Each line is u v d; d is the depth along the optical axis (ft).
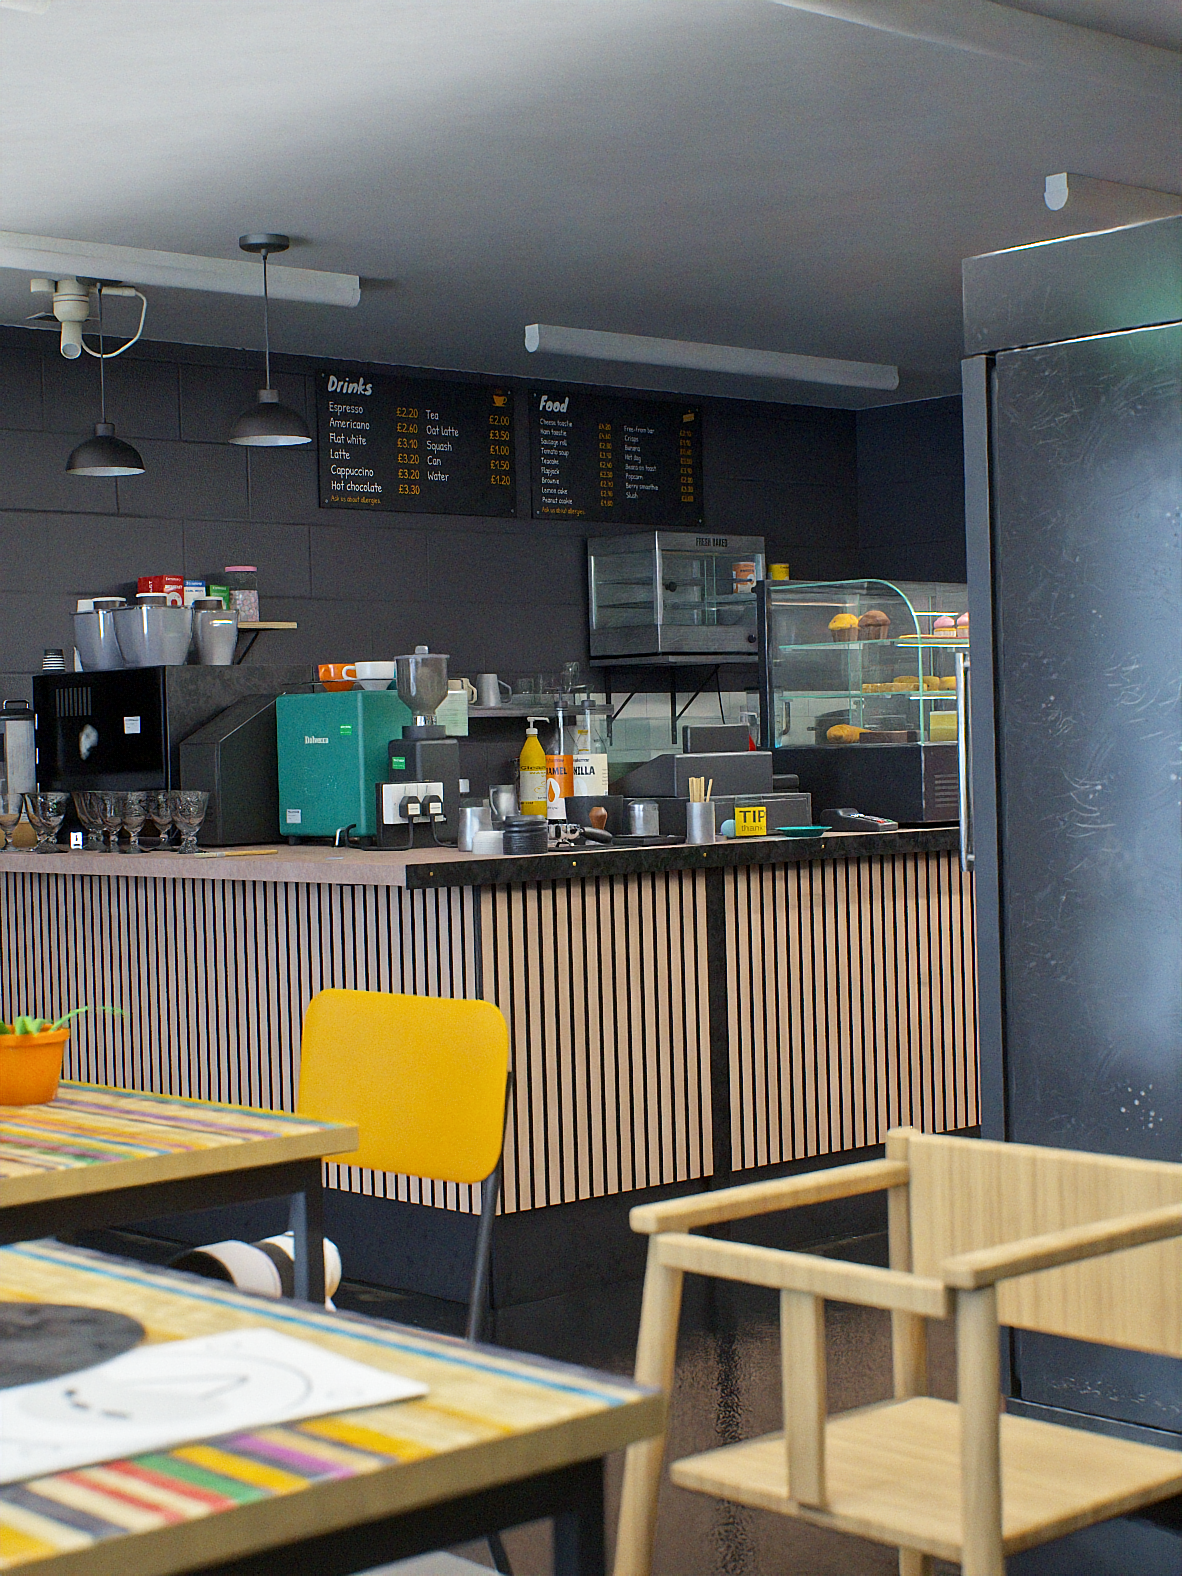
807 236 20.209
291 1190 8.701
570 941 17.379
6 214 18.577
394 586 26.239
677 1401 14.445
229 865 17.695
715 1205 7.200
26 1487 4.490
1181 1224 6.812
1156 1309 7.107
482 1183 16.902
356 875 16.636
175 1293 6.072
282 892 18.454
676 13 13.912
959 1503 6.668
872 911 19.420
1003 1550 6.253
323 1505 4.496
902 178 18.196
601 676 28.158
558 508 27.697
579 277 21.716
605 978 17.564
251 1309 5.875
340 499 25.737
